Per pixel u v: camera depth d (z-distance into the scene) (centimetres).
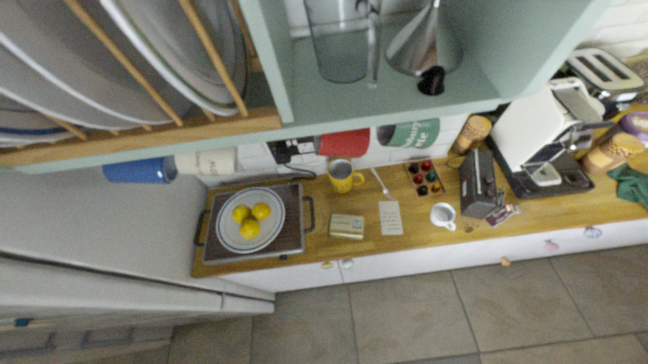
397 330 130.2
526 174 71.4
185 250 67.2
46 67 16.2
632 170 70.5
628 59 91.4
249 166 74.1
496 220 66.6
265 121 28.4
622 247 143.3
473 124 71.5
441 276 142.8
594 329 123.4
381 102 31.1
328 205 75.1
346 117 30.1
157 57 15.9
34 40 16.0
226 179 78.9
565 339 122.2
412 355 123.9
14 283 31.9
